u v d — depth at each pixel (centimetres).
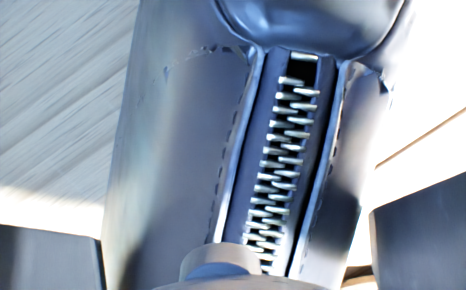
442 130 32.3
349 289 34.3
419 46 30.9
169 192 21.8
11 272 18.8
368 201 33.4
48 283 20.4
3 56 30.9
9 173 32.7
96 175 32.8
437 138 32.4
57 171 32.7
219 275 14.3
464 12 30.5
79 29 30.5
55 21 30.4
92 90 31.4
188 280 14.3
